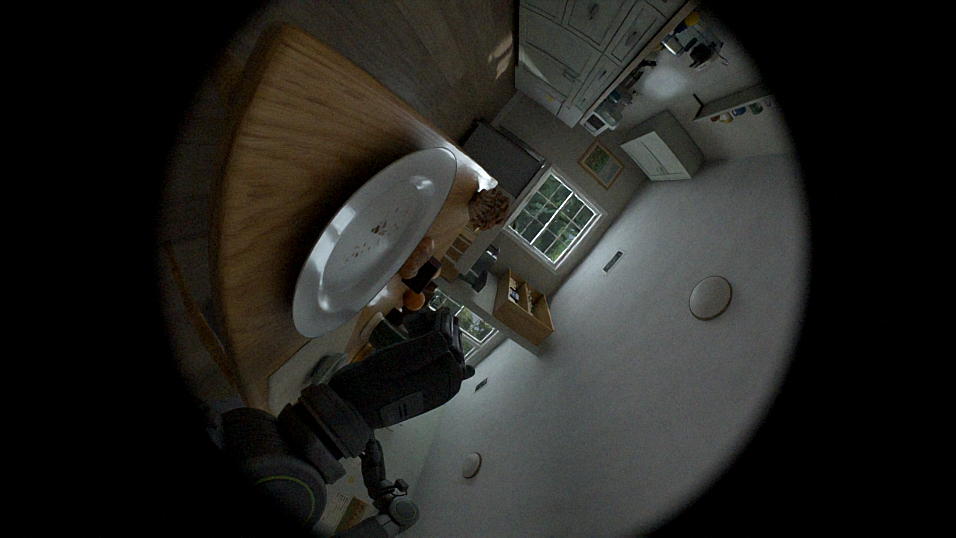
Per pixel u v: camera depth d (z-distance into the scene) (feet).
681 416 1.917
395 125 0.362
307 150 0.222
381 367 0.458
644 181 8.031
